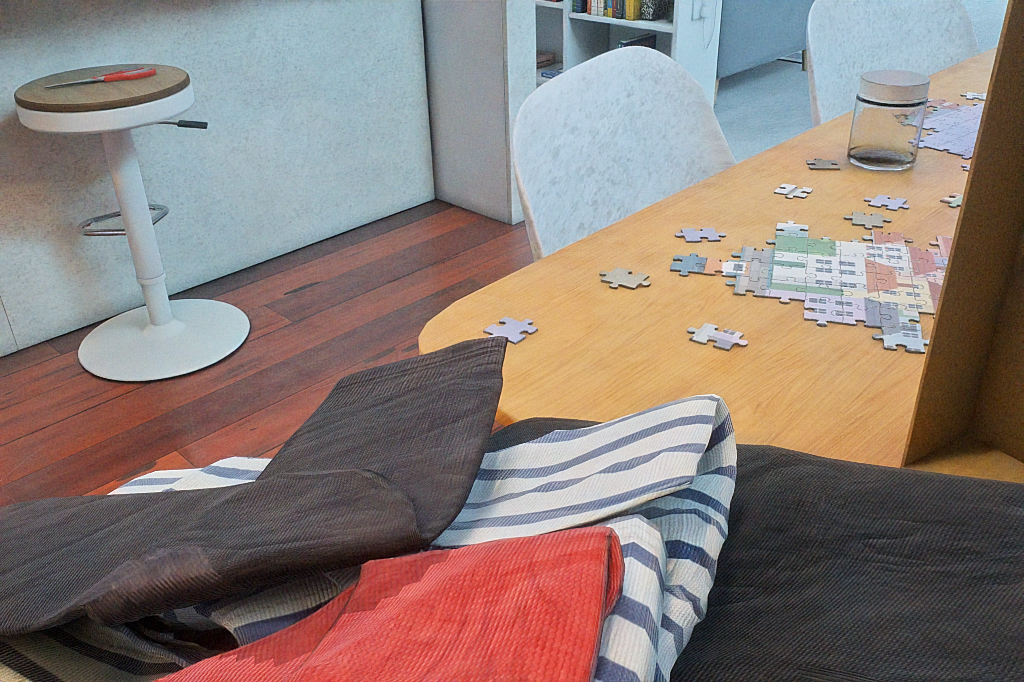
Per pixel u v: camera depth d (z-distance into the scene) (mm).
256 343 2113
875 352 564
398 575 190
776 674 193
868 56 1351
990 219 407
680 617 198
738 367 553
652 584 179
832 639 201
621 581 171
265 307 2270
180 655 227
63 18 1941
